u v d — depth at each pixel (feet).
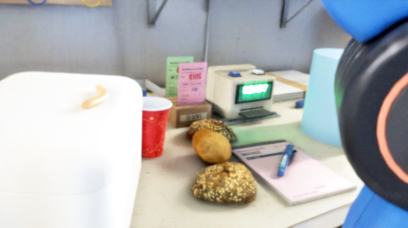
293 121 3.166
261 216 1.798
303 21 4.705
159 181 2.049
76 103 1.551
